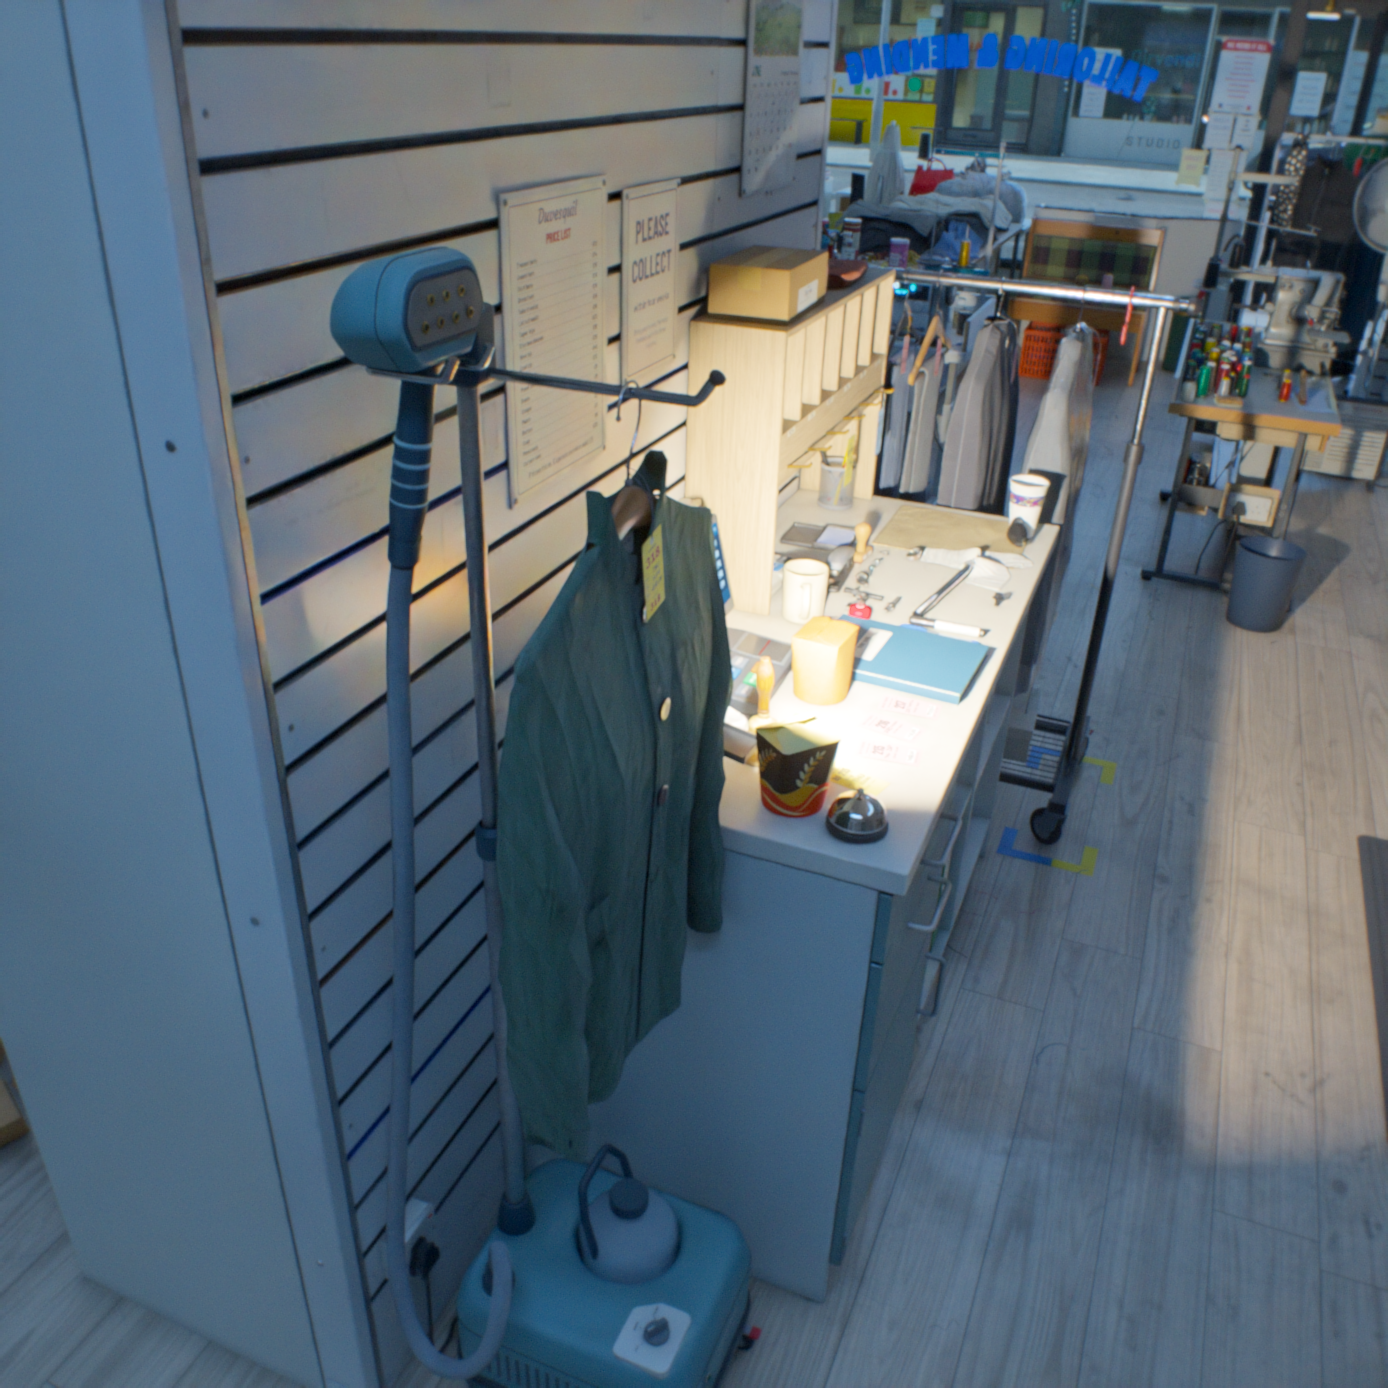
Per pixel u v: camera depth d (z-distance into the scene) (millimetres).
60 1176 1869
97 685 1301
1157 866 3120
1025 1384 1895
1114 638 4308
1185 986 2723
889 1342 1955
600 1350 1653
